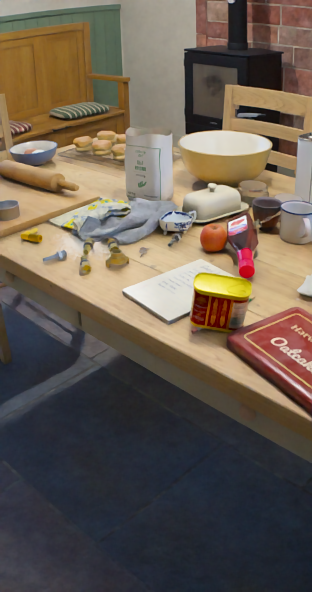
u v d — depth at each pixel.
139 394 2.050
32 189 1.635
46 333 2.407
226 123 2.269
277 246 1.305
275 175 1.744
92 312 1.125
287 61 3.474
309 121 2.023
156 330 1.025
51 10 3.859
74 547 1.485
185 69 3.508
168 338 1.002
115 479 1.704
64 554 1.464
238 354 0.948
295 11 3.258
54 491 1.665
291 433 0.942
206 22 3.775
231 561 1.428
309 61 3.356
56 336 2.385
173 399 2.020
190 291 1.122
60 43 3.992
